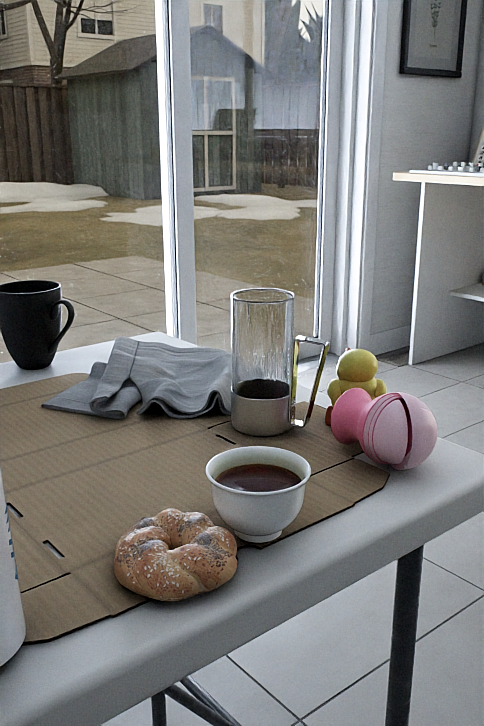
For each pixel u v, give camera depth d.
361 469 0.667
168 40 2.495
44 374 0.937
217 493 0.534
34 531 0.566
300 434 0.744
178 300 2.775
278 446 0.715
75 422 0.775
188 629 0.462
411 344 3.308
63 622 0.461
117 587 0.496
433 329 3.373
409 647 0.739
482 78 3.454
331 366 3.313
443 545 1.889
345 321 3.394
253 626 0.498
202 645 0.470
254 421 0.731
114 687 0.430
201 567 0.480
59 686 0.412
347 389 0.744
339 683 1.421
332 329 3.441
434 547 1.880
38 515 0.589
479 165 3.067
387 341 3.508
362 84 3.054
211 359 0.969
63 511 0.595
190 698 0.927
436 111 3.349
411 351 3.316
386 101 3.123
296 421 0.747
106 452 0.703
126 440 0.730
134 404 0.820
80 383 0.881
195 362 0.954
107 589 0.494
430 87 3.283
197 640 0.466
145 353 0.969
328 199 3.223
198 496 0.619
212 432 0.749
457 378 3.149
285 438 0.734
